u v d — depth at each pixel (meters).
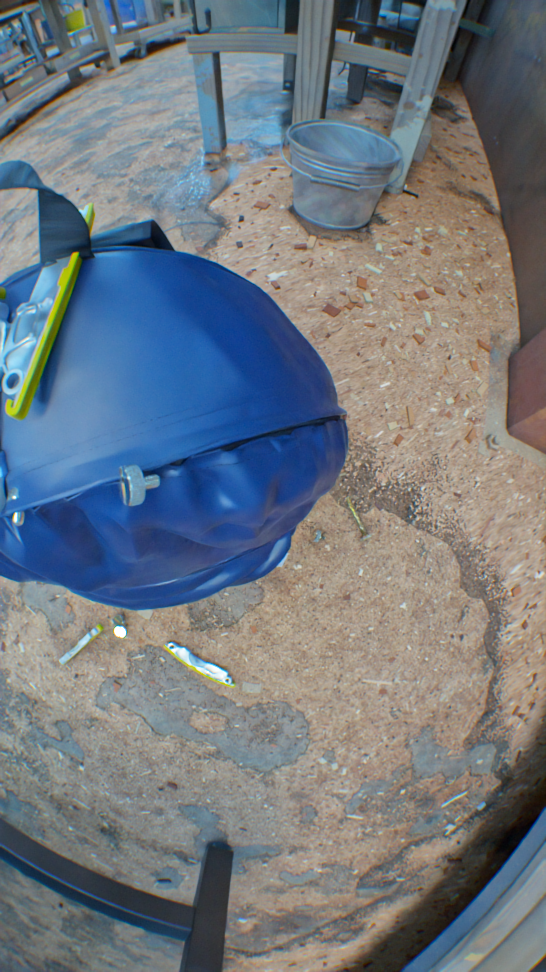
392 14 0.558
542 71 0.269
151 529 0.179
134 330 0.140
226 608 0.470
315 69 0.342
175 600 0.289
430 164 0.683
